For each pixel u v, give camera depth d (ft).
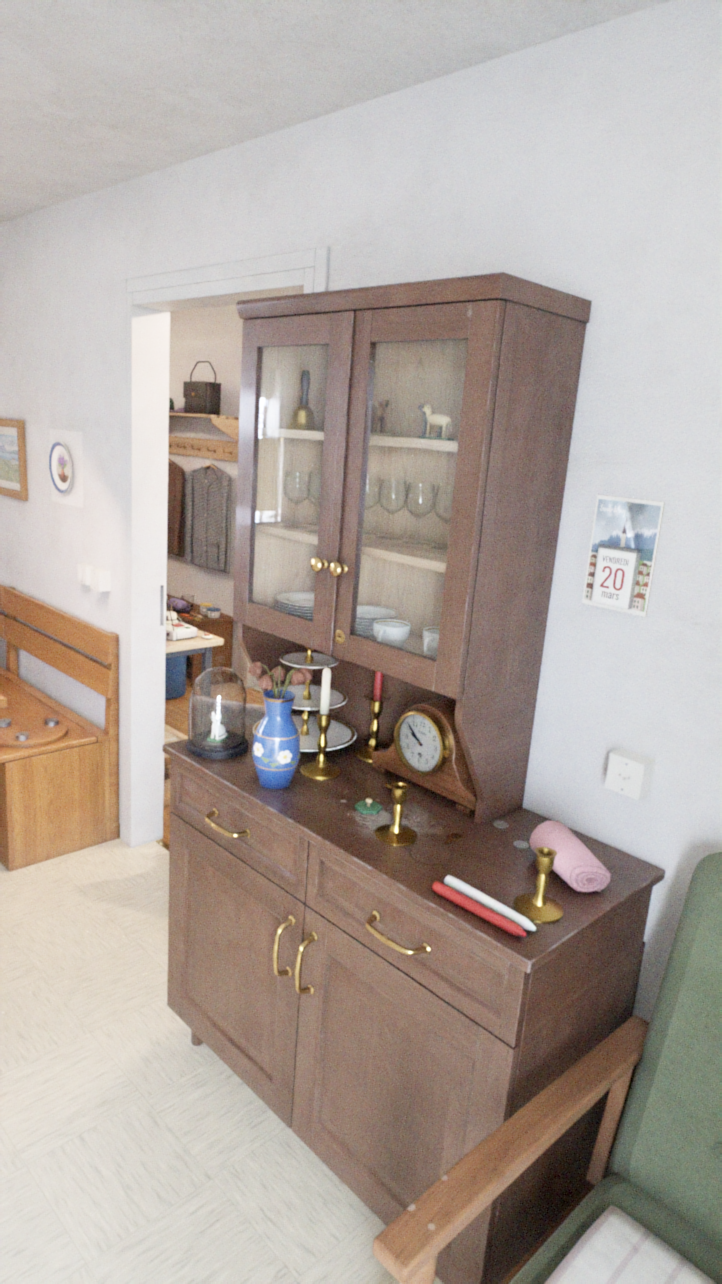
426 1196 3.678
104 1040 7.305
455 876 4.929
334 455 5.618
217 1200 5.875
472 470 4.787
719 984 4.459
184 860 6.690
